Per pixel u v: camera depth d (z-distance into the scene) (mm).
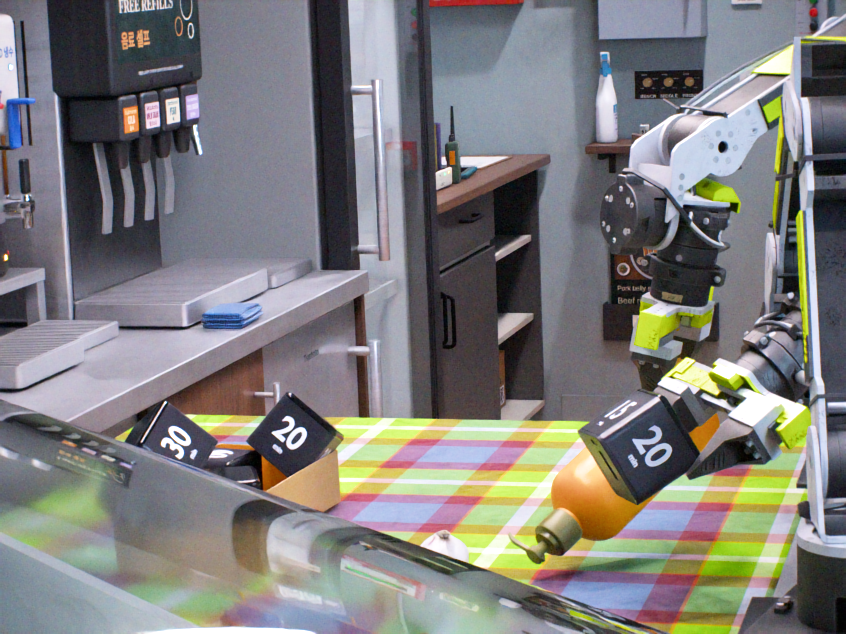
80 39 3517
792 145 1774
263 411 3631
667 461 1877
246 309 3579
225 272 3868
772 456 1869
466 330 5827
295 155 4149
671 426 1876
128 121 3571
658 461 1876
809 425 1856
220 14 4142
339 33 4084
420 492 2409
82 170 3633
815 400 1707
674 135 2084
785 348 1920
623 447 1869
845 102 1738
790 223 1955
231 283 3745
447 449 2609
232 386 3496
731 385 1906
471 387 5881
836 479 1688
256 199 4186
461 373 5783
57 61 3535
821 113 1733
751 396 1890
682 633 1888
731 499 2327
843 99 1742
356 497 2399
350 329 4102
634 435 1870
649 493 1877
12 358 3137
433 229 4685
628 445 1870
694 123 2069
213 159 4196
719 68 6481
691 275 2079
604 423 1895
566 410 6778
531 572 2088
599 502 2050
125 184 3684
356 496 2403
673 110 6540
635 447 1871
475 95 6700
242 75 4151
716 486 2384
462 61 6693
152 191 3785
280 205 4174
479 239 5946
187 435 2198
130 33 3570
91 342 3417
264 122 4155
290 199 4167
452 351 5697
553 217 6698
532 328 6738
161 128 3722
